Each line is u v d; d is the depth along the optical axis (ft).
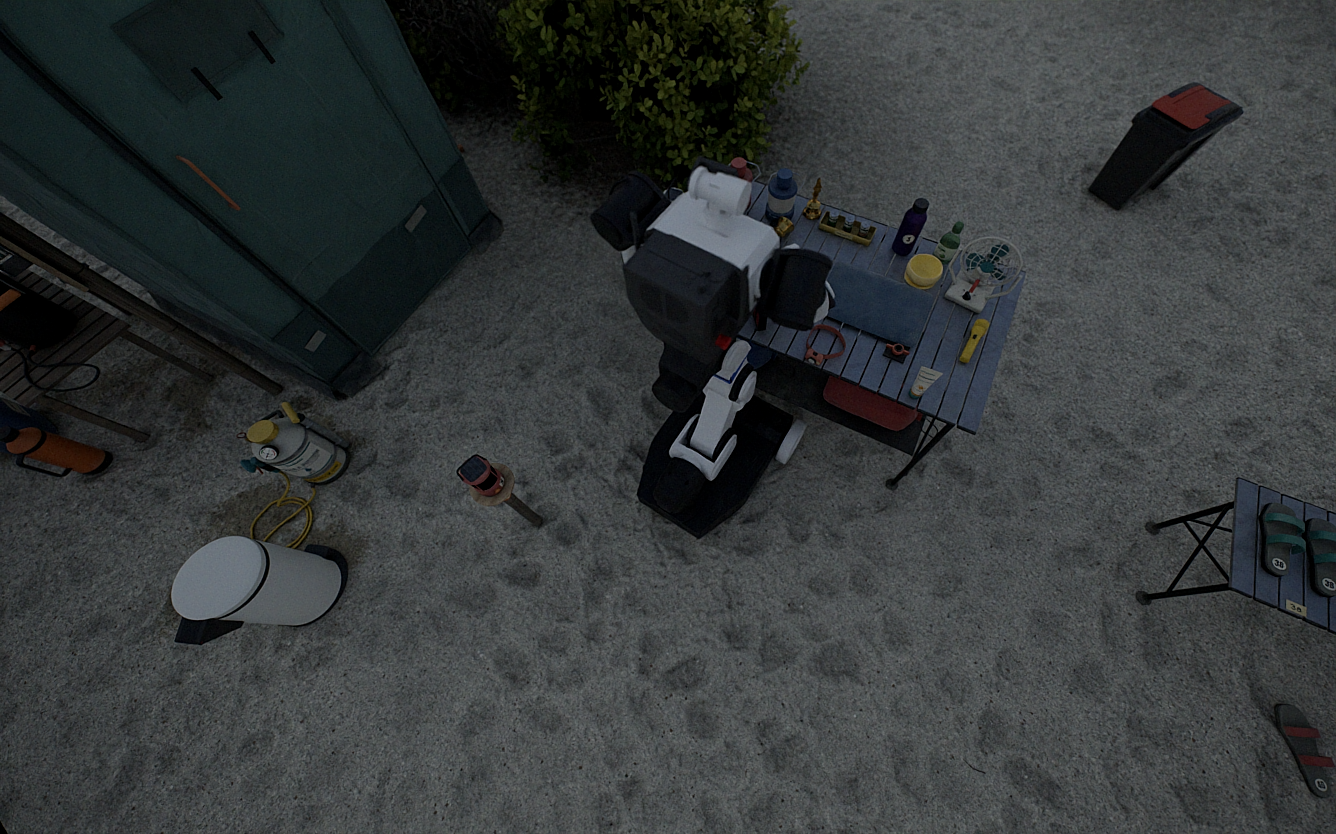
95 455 7.635
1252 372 8.114
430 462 7.717
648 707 6.262
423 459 7.740
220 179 5.752
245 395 8.284
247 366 7.719
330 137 6.576
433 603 6.836
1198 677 6.324
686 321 3.550
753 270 3.521
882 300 5.845
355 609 6.825
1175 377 8.102
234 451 7.860
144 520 7.423
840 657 6.462
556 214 9.910
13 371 6.844
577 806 5.855
